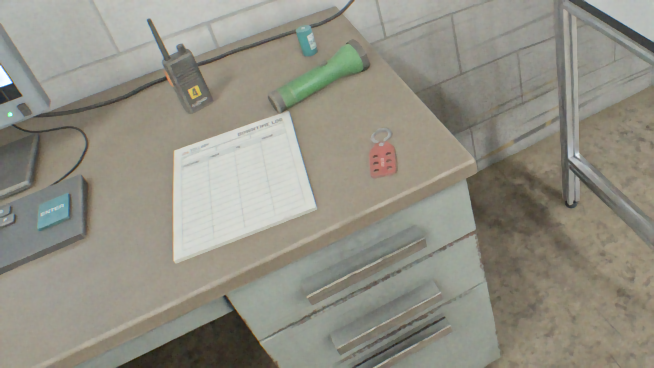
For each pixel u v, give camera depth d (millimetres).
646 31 1085
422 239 879
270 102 1013
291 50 1203
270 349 851
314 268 825
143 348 736
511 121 1926
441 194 903
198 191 848
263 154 913
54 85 1079
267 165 889
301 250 767
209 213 808
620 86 2170
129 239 780
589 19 1280
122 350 717
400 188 837
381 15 1462
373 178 858
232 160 905
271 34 1274
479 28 1664
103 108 1078
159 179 886
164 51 961
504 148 1970
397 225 881
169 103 1072
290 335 861
